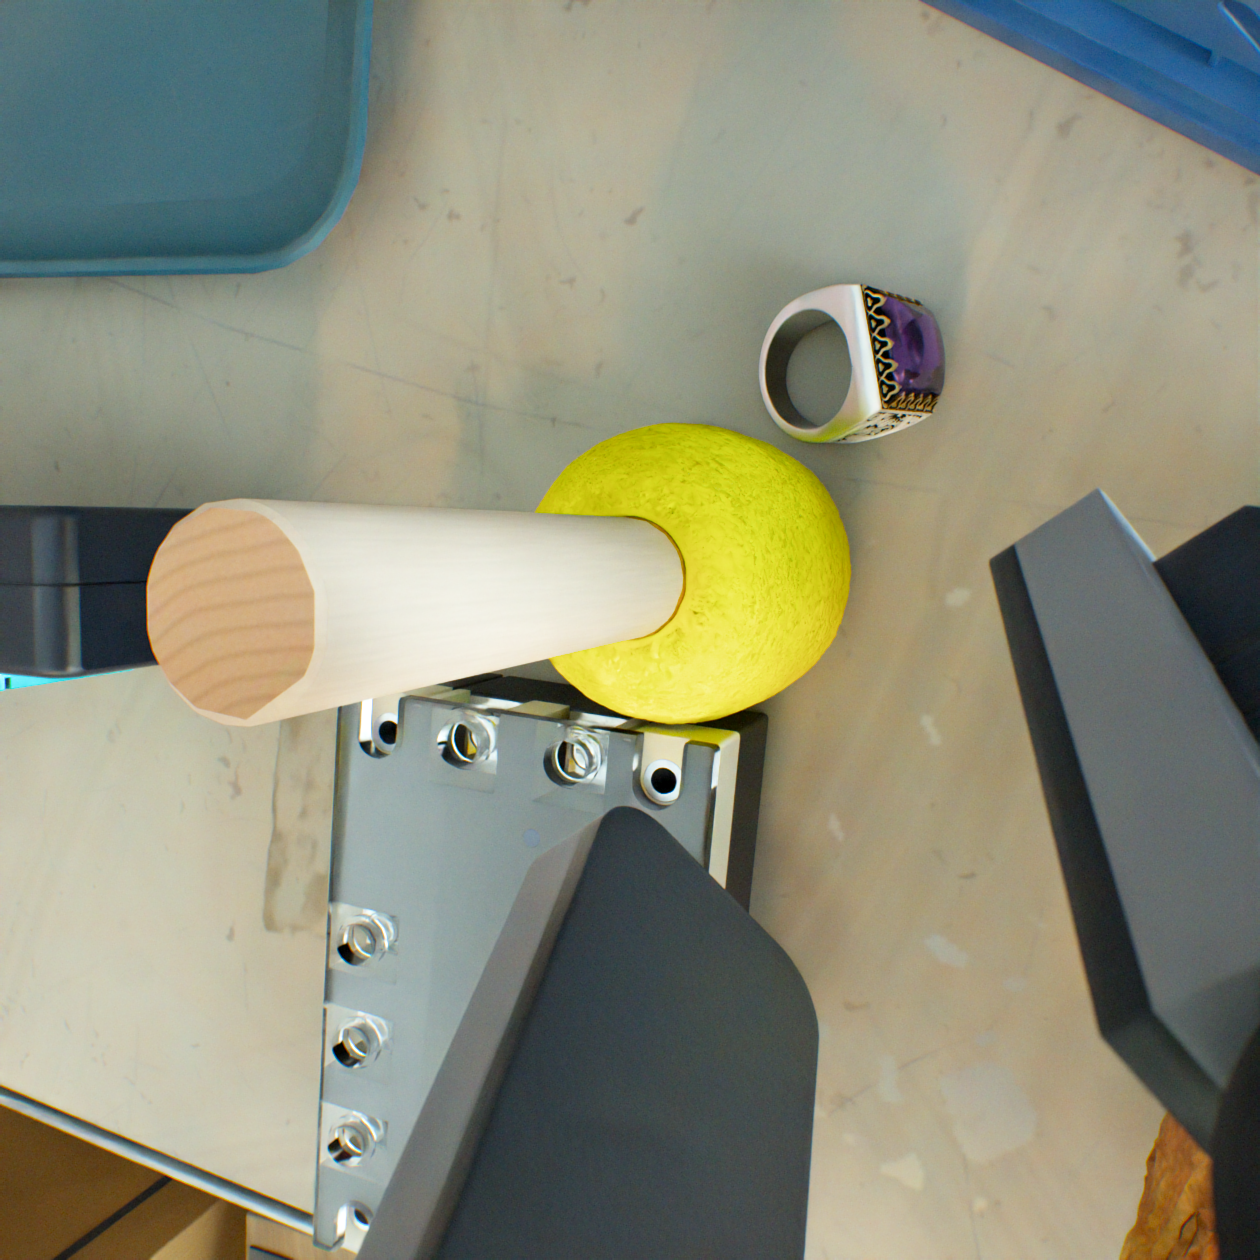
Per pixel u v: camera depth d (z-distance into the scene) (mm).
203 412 248
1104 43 160
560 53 212
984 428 190
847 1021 207
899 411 181
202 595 86
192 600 86
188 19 237
